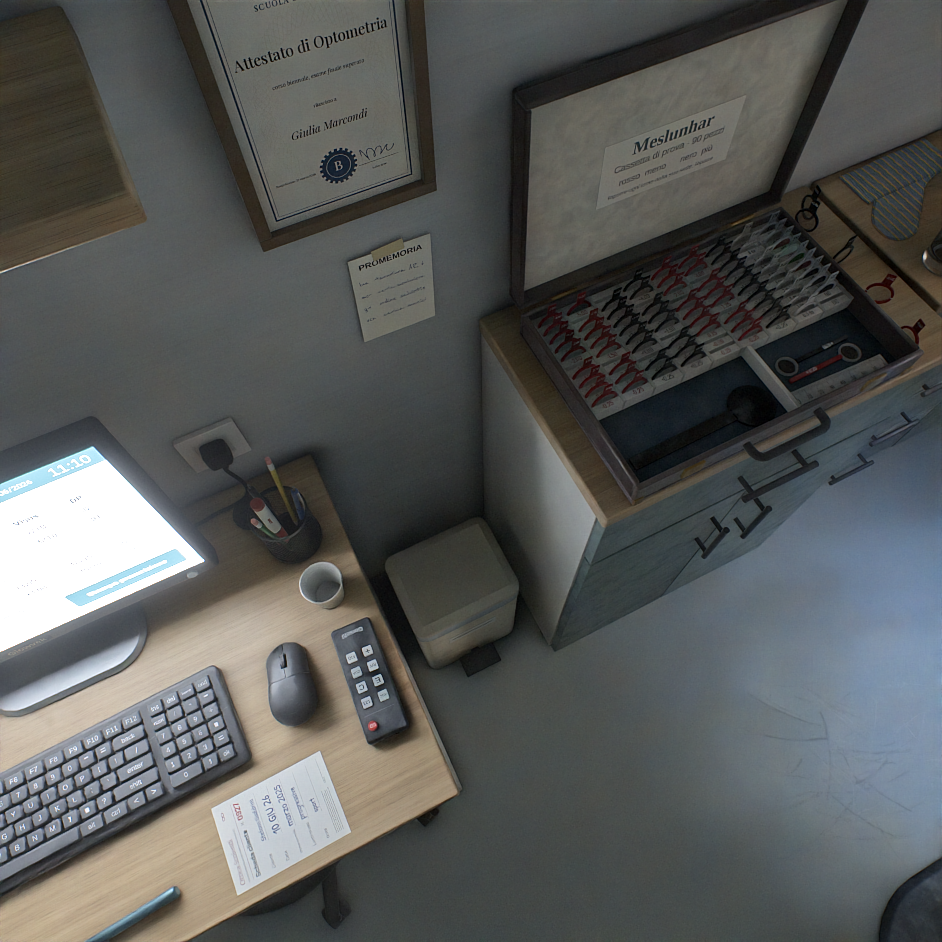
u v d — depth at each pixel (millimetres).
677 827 1491
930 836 1471
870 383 881
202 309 756
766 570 1742
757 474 1029
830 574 1733
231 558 1011
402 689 921
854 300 955
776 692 1610
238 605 979
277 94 587
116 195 390
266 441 1014
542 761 1558
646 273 983
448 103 683
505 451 1197
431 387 1097
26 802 851
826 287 956
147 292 706
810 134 1000
